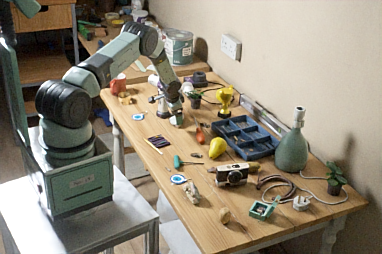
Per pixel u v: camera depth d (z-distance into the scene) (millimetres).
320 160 1879
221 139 1822
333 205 1607
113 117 2289
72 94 1231
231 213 1552
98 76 1322
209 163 1792
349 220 1787
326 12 1680
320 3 1700
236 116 2056
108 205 1503
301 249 2133
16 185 1570
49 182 1271
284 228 1498
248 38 2198
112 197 1439
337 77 1694
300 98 1920
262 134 1987
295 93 1945
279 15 1941
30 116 3086
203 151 1862
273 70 2060
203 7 2560
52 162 1288
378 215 1639
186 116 2101
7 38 1220
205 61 2669
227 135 1950
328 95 1758
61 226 1411
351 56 1609
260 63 2145
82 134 1295
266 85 2135
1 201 1497
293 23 1866
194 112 2137
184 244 2153
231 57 2314
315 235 2011
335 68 1694
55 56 3323
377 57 1505
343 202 1624
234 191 1650
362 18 1531
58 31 3862
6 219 1427
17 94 1256
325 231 1758
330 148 1807
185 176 1714
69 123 1253
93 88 1315
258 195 1637
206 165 1780
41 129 1295
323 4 1687
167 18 3065
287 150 1724
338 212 1580
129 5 3510
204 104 2209
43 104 1251
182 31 2592
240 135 1974
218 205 1581
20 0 1166
